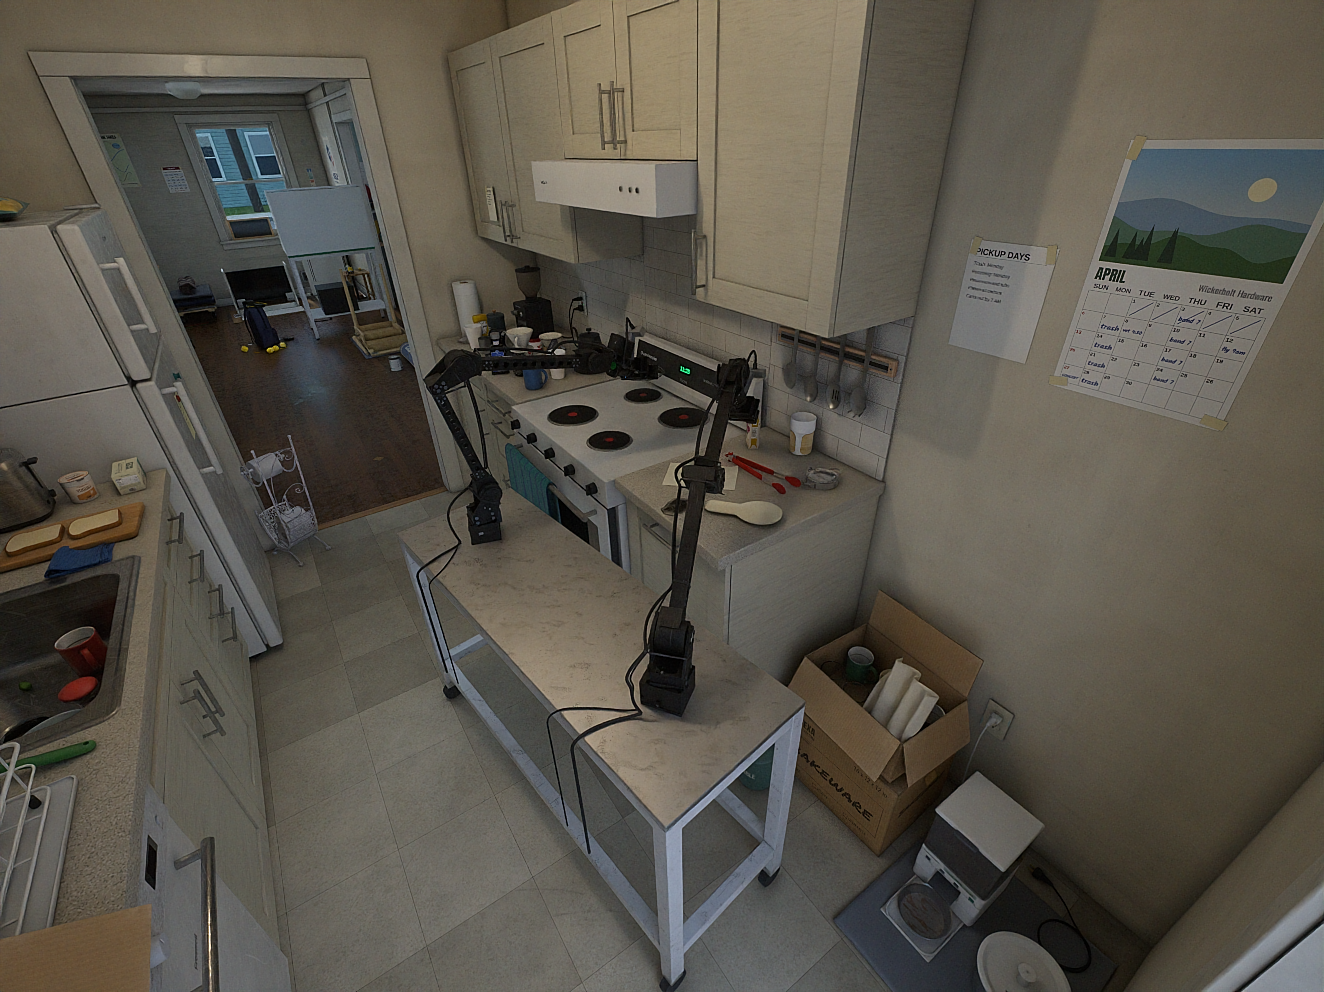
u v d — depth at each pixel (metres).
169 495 2.029
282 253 8.290
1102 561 1.316
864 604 1.993
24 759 0.995
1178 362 1.092
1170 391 1.116
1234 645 1.158
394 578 2.898
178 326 2.532
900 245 1.361
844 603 1.956
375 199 2.792
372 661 2.435
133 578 1.455
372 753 2.065
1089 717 1.455
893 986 1.448
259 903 1.468
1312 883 0.543
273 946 1.388
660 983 1.436
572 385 2.518
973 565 1.595
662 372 2.330
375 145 2.651
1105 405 1.215
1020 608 1.519
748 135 1.371
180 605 1.712
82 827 0.919
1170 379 1.110
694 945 1.545
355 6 2.427
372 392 5.099
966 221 1.329
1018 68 1.155
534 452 2.279
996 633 1.601
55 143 2.129
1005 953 1.418
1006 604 1.549
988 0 1.159
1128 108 1.038
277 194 5.800
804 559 1.702
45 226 1.602
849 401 1.760
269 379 5.474
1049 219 1.193
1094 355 1.202
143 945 0.726
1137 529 1.237
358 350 6.167
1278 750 1.150
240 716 1.927
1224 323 1.022
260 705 2.256
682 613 1.239
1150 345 1.120
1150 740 1.349
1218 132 0.955
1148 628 1.279
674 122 1.565
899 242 1.355
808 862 1.714
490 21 2.707
